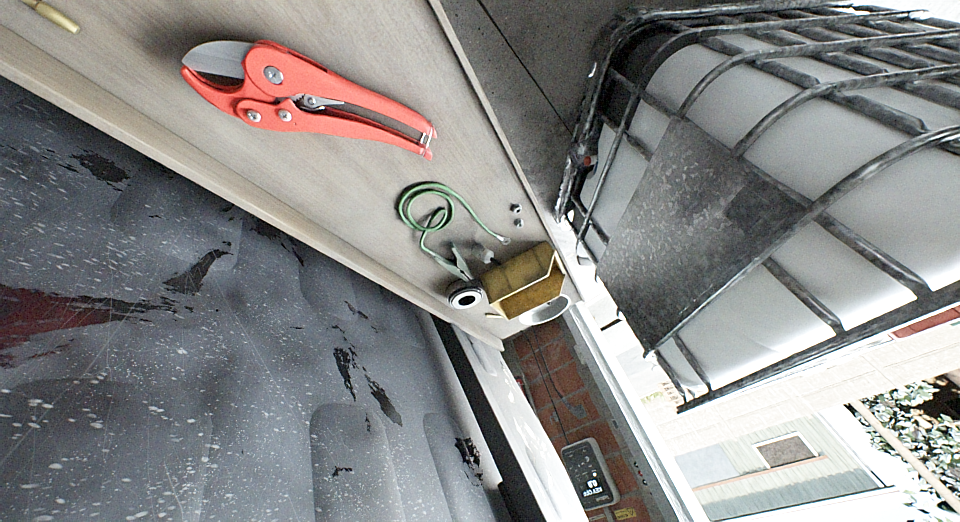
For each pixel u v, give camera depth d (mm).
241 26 244
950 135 497
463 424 525
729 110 748
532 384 2850
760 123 662
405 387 453
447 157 386
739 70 771
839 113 617
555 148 1441
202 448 204
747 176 691
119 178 288
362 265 458
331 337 390
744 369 906
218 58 241
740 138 725
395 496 304
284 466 240
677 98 865
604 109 1241
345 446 295
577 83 1222
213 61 241
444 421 473
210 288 291
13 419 148
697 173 810
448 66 307
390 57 288
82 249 224
